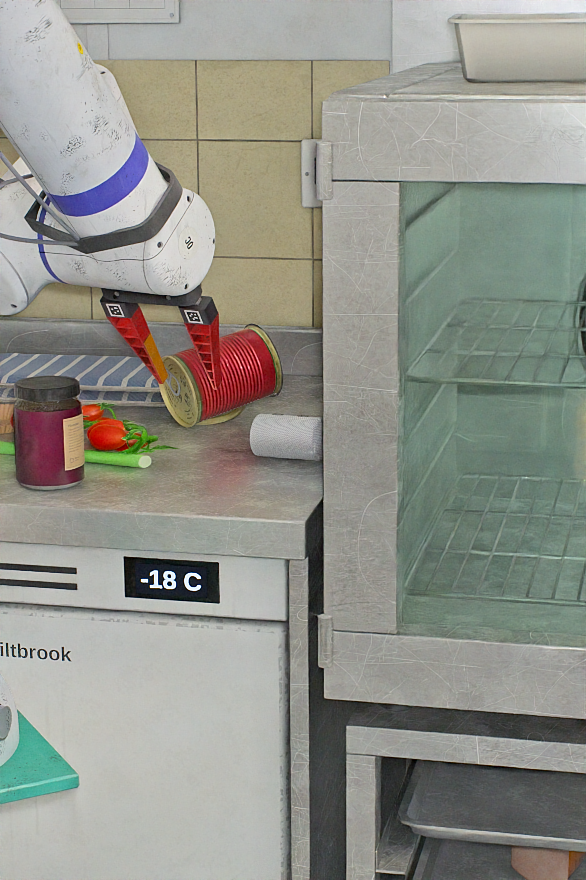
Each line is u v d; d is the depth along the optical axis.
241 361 2.061
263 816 1.860
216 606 1.816
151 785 1.880
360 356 1.634
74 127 1.538
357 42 2.244
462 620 1.782
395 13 2.222
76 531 1.773
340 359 1.638
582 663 1.658
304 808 1.814
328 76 2.259
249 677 1.825
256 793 1.855
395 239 1.601
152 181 1.623
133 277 1.654
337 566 1.688
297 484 1.844
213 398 2.046
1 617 1.870
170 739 1.862
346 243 1.611
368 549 1.677
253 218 2.324
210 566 1.806
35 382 1.831
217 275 2.353
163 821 1.887
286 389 2.270
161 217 1.622
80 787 1.899
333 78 2.258
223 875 1.887
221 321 2.367
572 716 1.673
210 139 2.311
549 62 1.744
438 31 2.216
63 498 1.801
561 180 1.557
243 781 1.855
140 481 1.860
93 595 1.843
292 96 2.275
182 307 1.946
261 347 2.075
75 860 1.921
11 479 1.871
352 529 1.676
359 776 1.759
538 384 1.660
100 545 1.771
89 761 1.889
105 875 1.918
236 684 1.830
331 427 1.656
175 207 1.636
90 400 2.176
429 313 1.924
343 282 1.620
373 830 1.770
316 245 2.315
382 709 1.786
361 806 1.767
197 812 1.876
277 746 1.837
